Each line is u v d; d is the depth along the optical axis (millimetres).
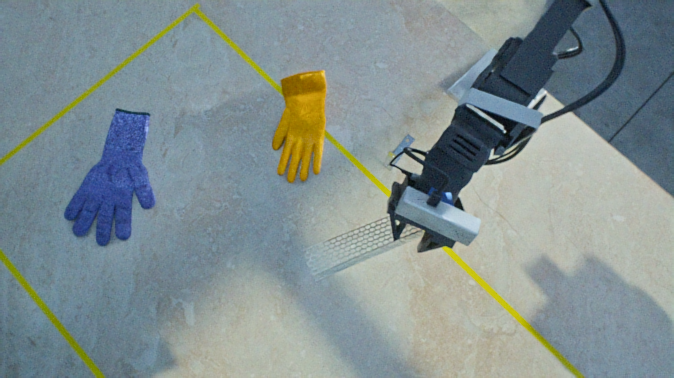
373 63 965
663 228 886
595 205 895
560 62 1805
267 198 883
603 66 1805
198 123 920
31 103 923
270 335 817
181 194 881
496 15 1855
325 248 860
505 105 503
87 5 986
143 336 812
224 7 992
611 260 867
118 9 985
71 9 982
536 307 841
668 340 831
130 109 925
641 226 886
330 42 976
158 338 811
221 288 837
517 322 833
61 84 935
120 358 801
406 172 604
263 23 984
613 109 1757
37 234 854
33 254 844
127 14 982
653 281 858
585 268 862
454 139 516
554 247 871
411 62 968
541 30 505
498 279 853
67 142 903
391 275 850
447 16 999
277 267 849
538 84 498
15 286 829
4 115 915
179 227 864
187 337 813
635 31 1851
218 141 911
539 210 889
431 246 609
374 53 971
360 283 845
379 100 943
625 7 1880
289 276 845
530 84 499
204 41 969
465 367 811
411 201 485
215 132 916
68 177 884
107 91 934
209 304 829
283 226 869
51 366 795
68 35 965
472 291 846
